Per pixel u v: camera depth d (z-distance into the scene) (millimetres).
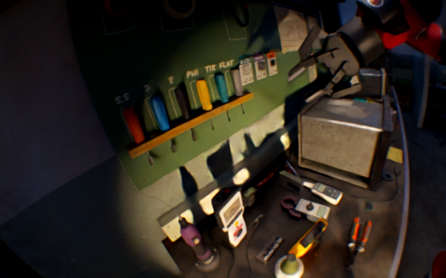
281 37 779
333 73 233
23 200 253
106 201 434
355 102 671
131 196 486
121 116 413
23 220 248
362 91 1188
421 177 1083
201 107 571
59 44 268
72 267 355
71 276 348
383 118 460
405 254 621
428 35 124
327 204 547
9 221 209
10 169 225
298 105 1054
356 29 164
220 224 426
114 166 438
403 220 331
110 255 455
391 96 1218
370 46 161
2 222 188
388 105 525
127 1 305
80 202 379
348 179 593
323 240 430
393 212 381
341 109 638
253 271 414
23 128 247
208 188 656
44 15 209
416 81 1862
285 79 867
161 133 449
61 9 235
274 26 729
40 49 235
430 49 135
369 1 120
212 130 622
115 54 363
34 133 272
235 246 505
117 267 476
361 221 424
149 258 566
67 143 339
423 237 604
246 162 753
